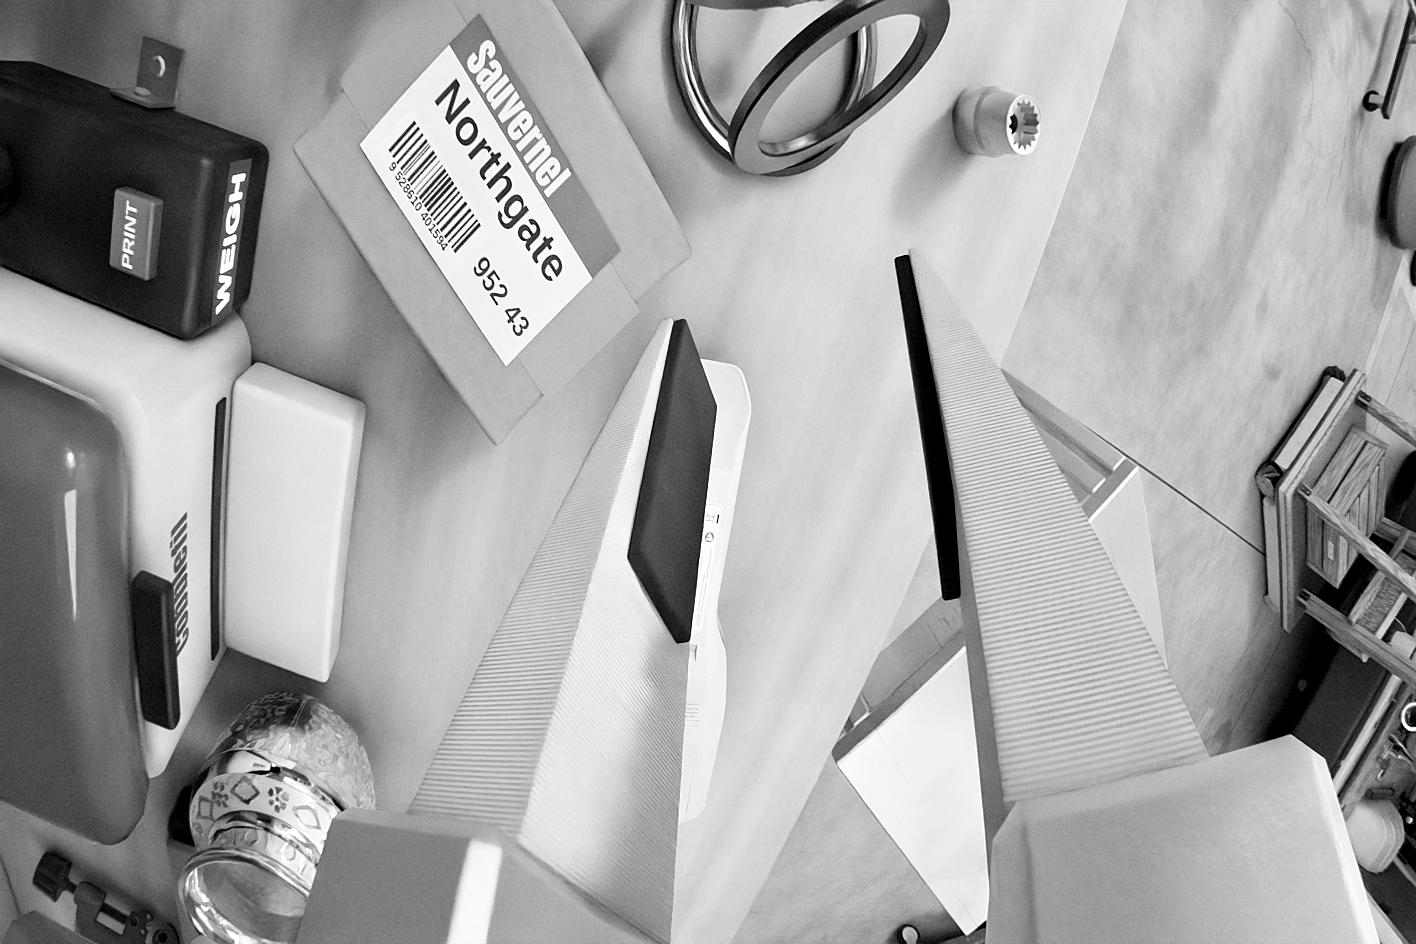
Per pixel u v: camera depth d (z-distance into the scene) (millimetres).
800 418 351
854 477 372
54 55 192
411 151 209
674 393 77
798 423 352
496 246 228
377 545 317
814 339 337
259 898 294
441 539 325
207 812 252
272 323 266
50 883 306
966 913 607
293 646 294
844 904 2049
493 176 219
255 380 254
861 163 311
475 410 247
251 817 255
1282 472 1787
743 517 363
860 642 417
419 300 228
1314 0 1313
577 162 226
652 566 64
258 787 257
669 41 271
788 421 350
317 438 264
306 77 236
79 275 184
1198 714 2328
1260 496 1941
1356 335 1836
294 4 223
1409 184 1499
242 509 264
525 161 220
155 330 204
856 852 1952
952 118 313
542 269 235
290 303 266
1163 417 1656
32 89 158
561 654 51
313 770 278
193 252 197
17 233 169
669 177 293
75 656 158
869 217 322
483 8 199
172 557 213
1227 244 1513
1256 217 1510
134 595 180
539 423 317
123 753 184
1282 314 1670
